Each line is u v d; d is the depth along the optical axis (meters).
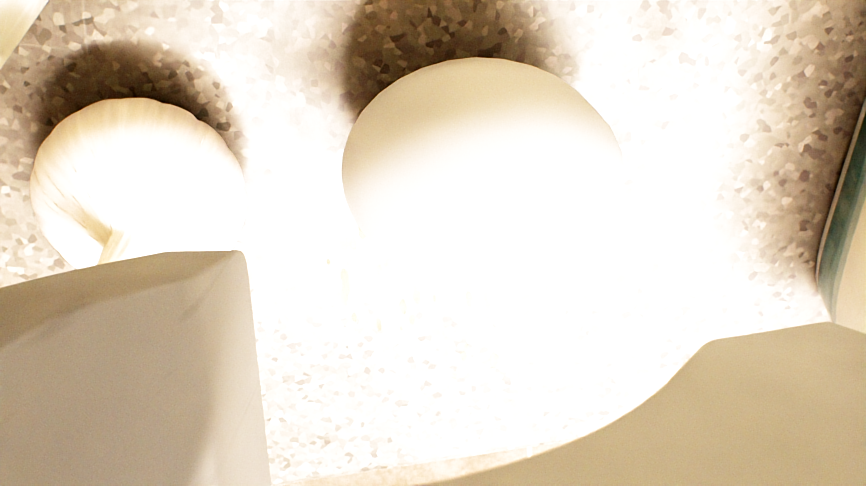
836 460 0.077
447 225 0.262
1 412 0.098
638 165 0.331
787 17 0.309
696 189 0.339
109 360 0.114
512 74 0.268
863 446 0.081
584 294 0.357
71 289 0.118
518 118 0.260
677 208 0.342
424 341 0.361
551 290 0.355
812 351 0.105
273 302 0.345
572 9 0.299
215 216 0.288
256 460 0.157
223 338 0.139
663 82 0.316
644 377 0.382
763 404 0.087
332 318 0.351
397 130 0.263
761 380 0.093
